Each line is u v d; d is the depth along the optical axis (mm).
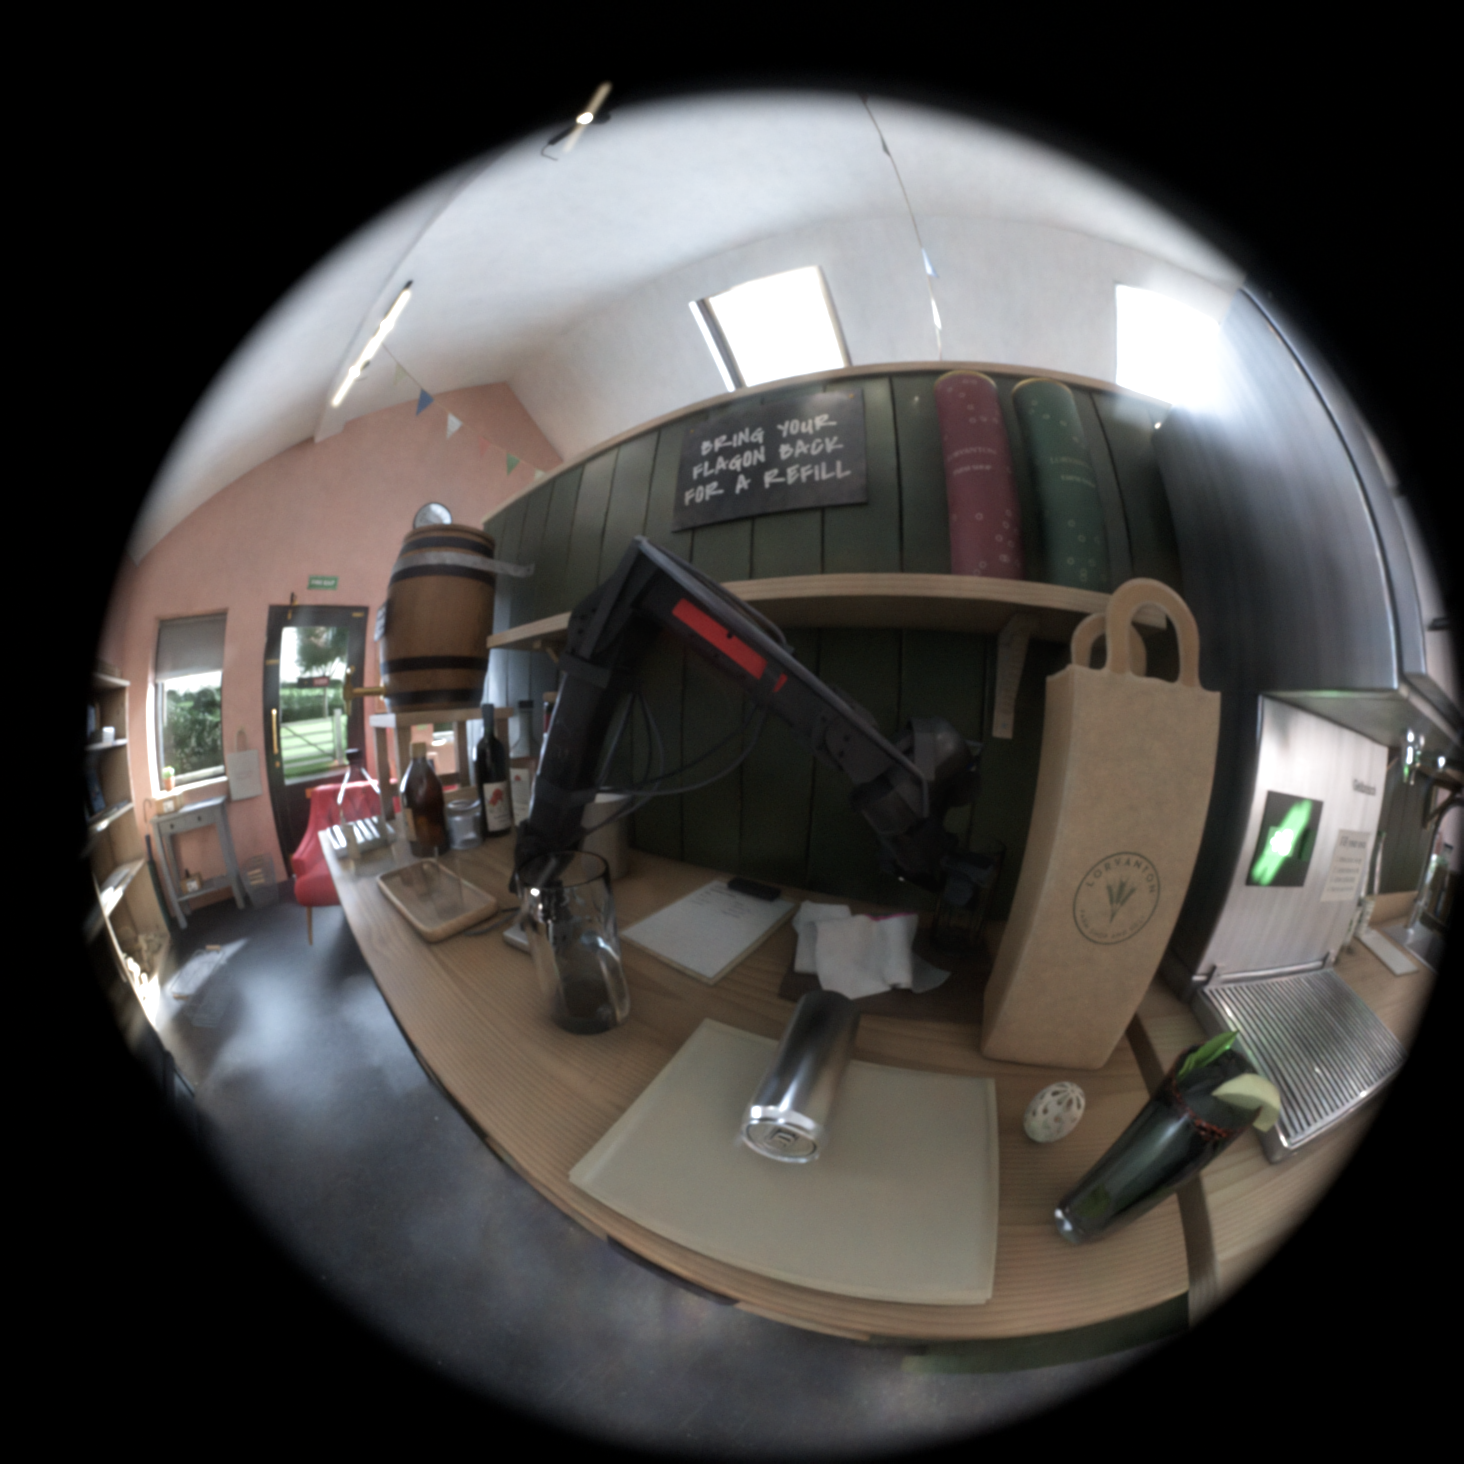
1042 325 1078
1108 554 298
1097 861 219
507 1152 153
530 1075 226
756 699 340
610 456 666
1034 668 457
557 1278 273
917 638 515
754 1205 145
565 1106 207
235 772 896
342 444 975
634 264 994
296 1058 408
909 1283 80
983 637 479
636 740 730
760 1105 188
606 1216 124
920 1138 192
